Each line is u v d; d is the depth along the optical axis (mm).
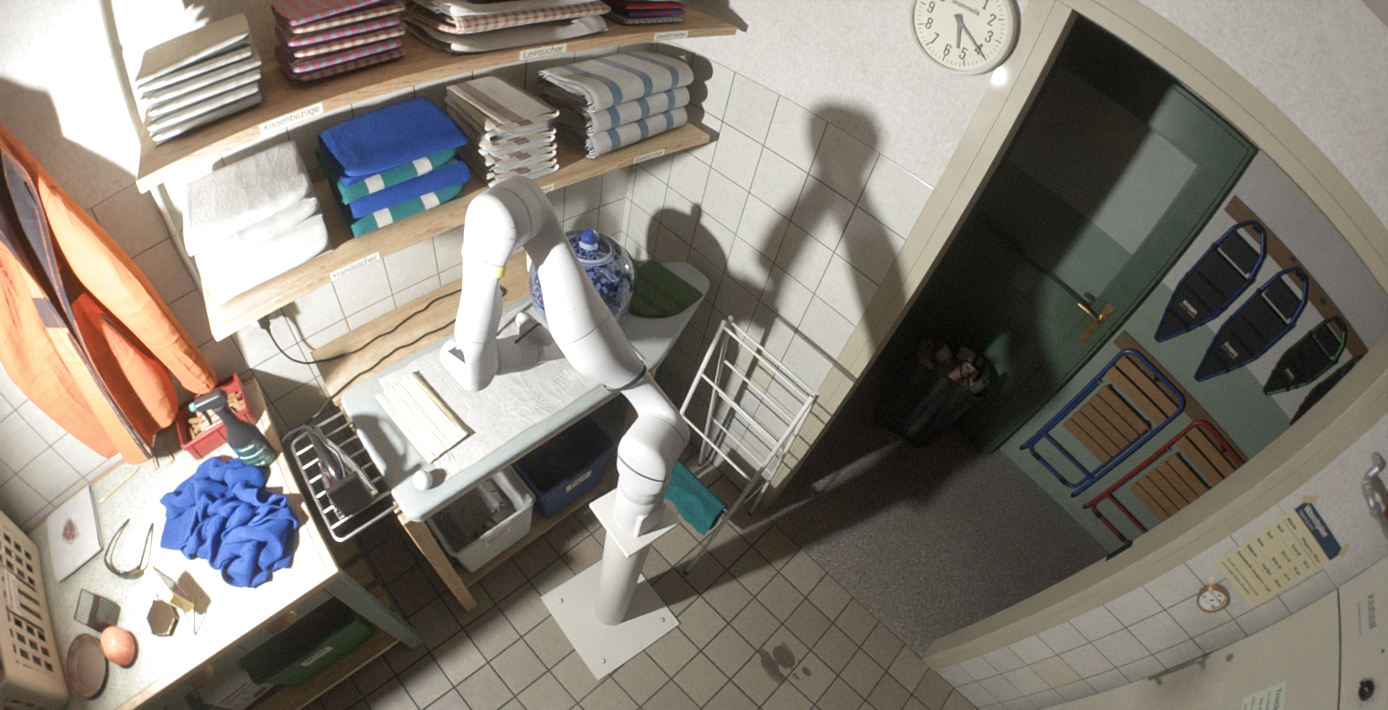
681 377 2107
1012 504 2418
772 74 1179
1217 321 1517
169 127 474
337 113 885
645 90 1125
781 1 1052
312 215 761
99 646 559
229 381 1002
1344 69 312
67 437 671
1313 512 600
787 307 1531
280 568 842
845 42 1008
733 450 2090
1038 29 717
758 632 1824
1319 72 357
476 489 1732
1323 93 368
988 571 2147
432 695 1441
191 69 443
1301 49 367
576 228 1735
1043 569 2196
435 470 1073
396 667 1465
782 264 1466
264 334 1062
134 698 546
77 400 606
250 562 784
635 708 1572
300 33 558
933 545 2191
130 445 714
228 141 515
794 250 1411
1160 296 1686
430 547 1173
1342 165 390
